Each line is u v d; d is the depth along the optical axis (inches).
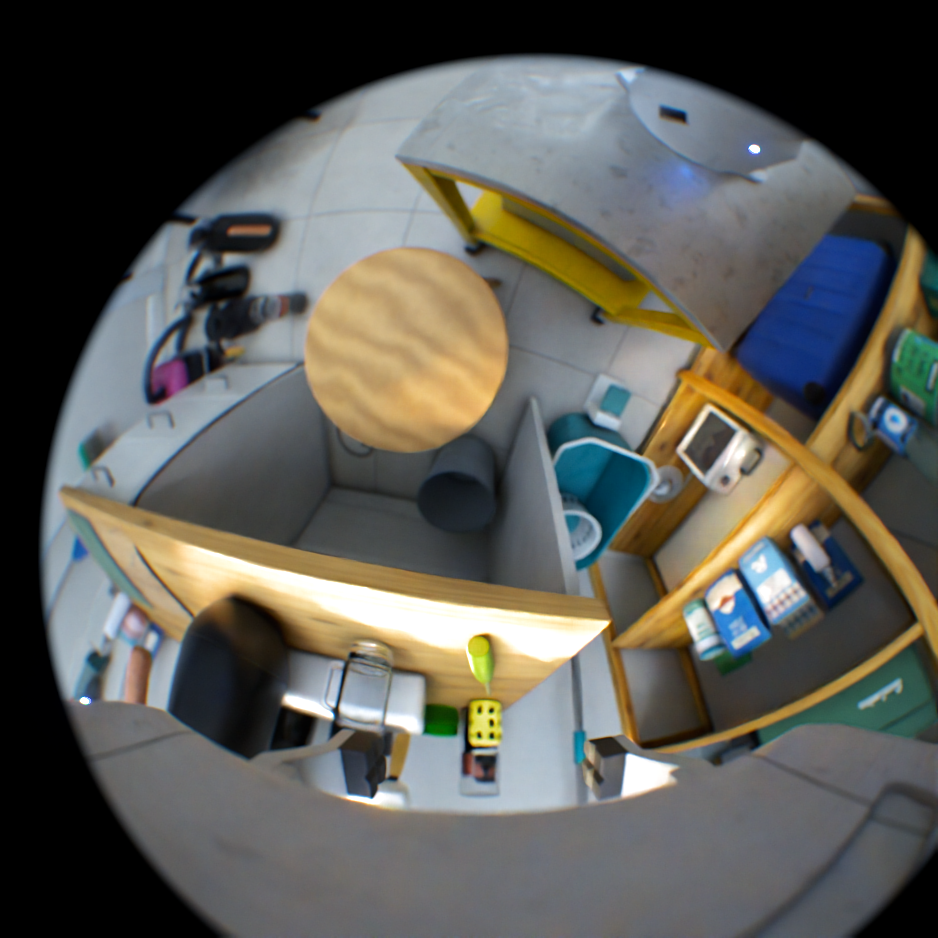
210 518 12.66
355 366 11.78
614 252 6.57
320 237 11.46
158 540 4.66
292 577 7.02
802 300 11.75
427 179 4.16
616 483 34.79
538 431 23.25
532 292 21.36
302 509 28.62
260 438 17.04
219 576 6.64
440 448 34.44
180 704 3.48
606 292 15.98
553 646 11.51
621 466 34.06
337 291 8.30
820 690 10.48
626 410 32.23
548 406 31.55
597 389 29.70
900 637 6.32
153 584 6.51
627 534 45.41
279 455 20.96
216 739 3.99
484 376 13.55
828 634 18.90
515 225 11.61
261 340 17.75
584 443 24.79
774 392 21.93
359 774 2.25
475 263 18.39
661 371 28.18
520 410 31.69
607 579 44.59
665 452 34.05
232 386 13.95
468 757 17.11
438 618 9.15
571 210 5.04
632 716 28.02
